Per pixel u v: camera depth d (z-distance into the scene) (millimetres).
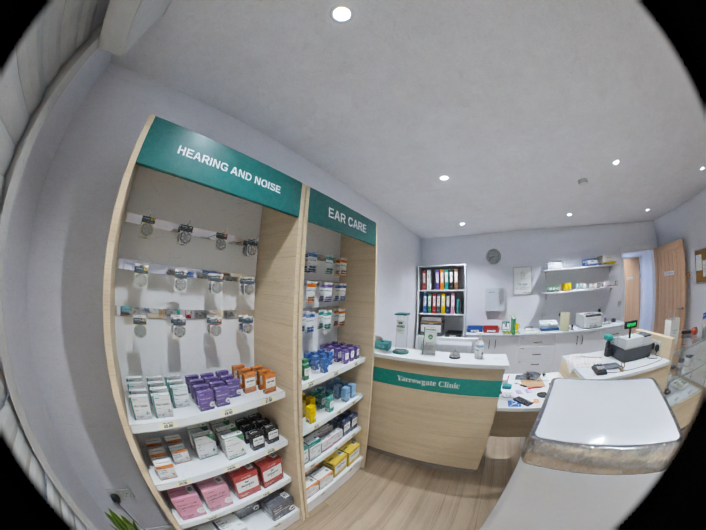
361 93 889
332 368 1219
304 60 691
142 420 368
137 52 390
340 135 1235
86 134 378
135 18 156
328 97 922
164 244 714
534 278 2648
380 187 1945
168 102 683
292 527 592
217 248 822
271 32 531
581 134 709
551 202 1723
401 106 954
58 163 291
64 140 290
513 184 1558
